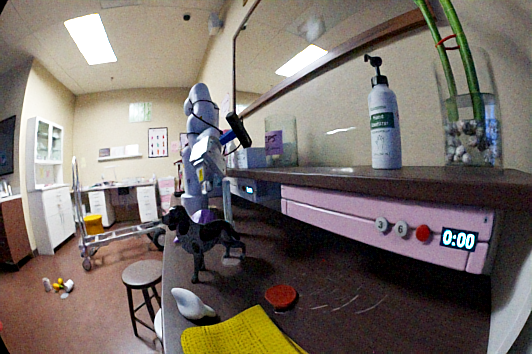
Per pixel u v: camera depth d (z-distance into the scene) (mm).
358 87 414
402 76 303
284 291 274
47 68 998
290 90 672
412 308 173
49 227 1123
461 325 96
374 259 335
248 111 987
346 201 219
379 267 302
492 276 115
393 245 161
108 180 2688
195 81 3478
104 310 770
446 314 129
